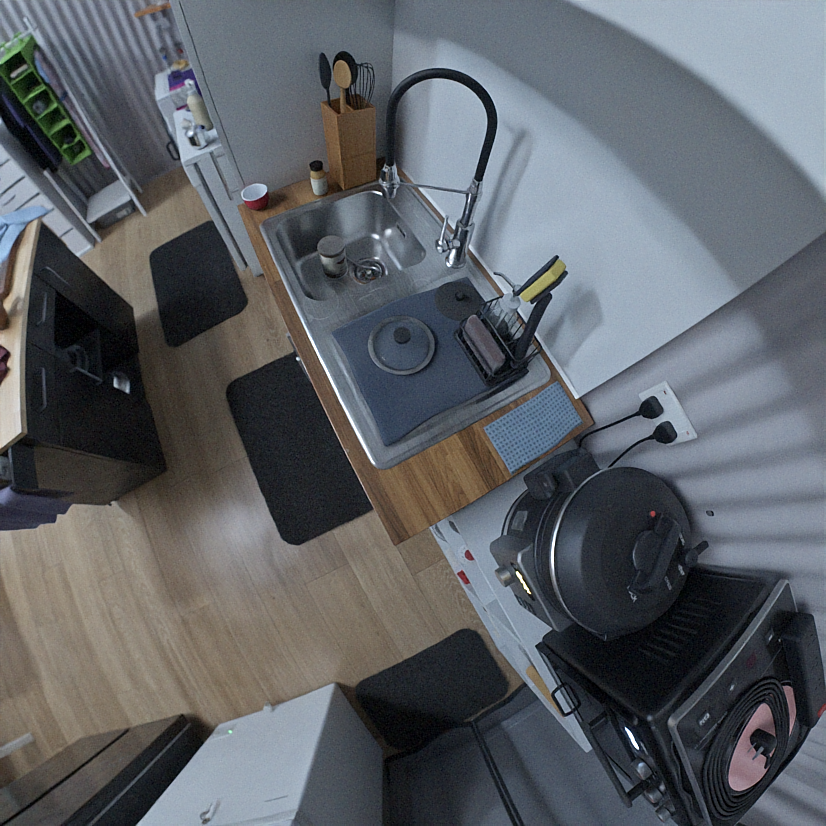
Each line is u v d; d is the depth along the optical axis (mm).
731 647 274
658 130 274
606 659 440
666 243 355
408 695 1217
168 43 1196
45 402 707
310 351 693
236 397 1552
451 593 1381
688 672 305
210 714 1107
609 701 363
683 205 304
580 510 449
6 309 666
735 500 408
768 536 356
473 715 1209
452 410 680
